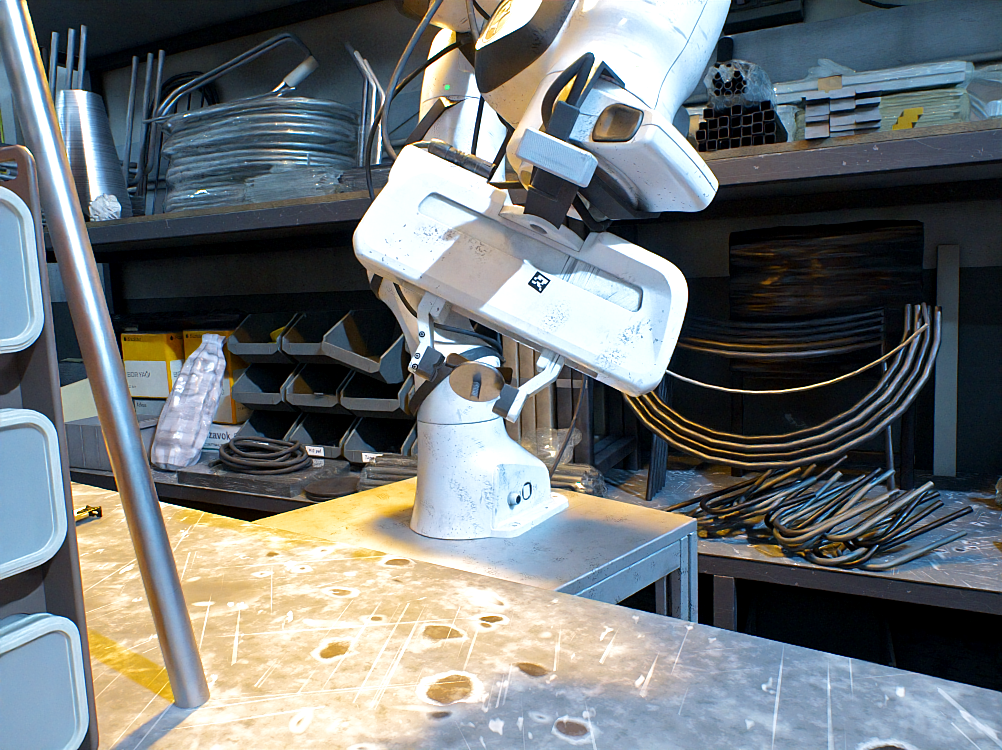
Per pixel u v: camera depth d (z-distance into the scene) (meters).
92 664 0.395
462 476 0.887
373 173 1.776
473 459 0.888
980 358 1.958
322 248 2.911
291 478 2.000
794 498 1.452
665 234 2.294
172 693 0.363
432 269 0.423
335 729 0.328
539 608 0.442
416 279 0.424
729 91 1.398
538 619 0.428
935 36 1.914
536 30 0.454
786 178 1.341
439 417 0.885
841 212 2.064
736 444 1.456
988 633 1.987
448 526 0.886
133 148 3.327
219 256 3.169
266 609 0.455
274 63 2.904
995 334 1.936
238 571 0.520
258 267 3.076
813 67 2.051
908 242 1.743
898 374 1.394
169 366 2.557
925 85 1.521
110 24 2.895
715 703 0.337
